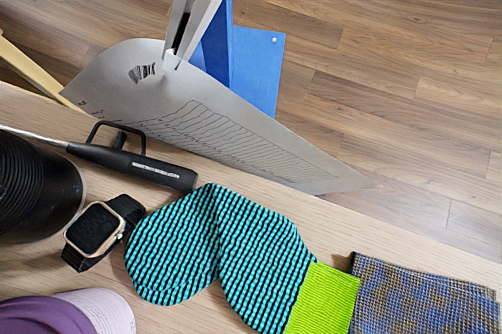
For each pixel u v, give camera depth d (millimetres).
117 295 303
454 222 1226
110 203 281
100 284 311
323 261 323
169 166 323
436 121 1329
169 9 1422
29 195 248
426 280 315
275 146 289
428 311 310
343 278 312
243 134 270
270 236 309
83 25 1384
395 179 1261
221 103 224
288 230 310
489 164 1288
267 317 299
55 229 307
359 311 307
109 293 295
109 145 346
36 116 351
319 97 1341
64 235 264
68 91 362
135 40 214
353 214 336
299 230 330
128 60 218
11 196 233
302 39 1408
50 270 313
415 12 1456
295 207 336
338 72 1373
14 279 311
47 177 268
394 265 321
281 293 305
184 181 318
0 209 230
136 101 261
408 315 308
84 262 296
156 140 350
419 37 1425
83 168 339
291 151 297
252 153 314
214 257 309
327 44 1405
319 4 1455
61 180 289
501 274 327
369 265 315
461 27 1439
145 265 307
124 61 223
